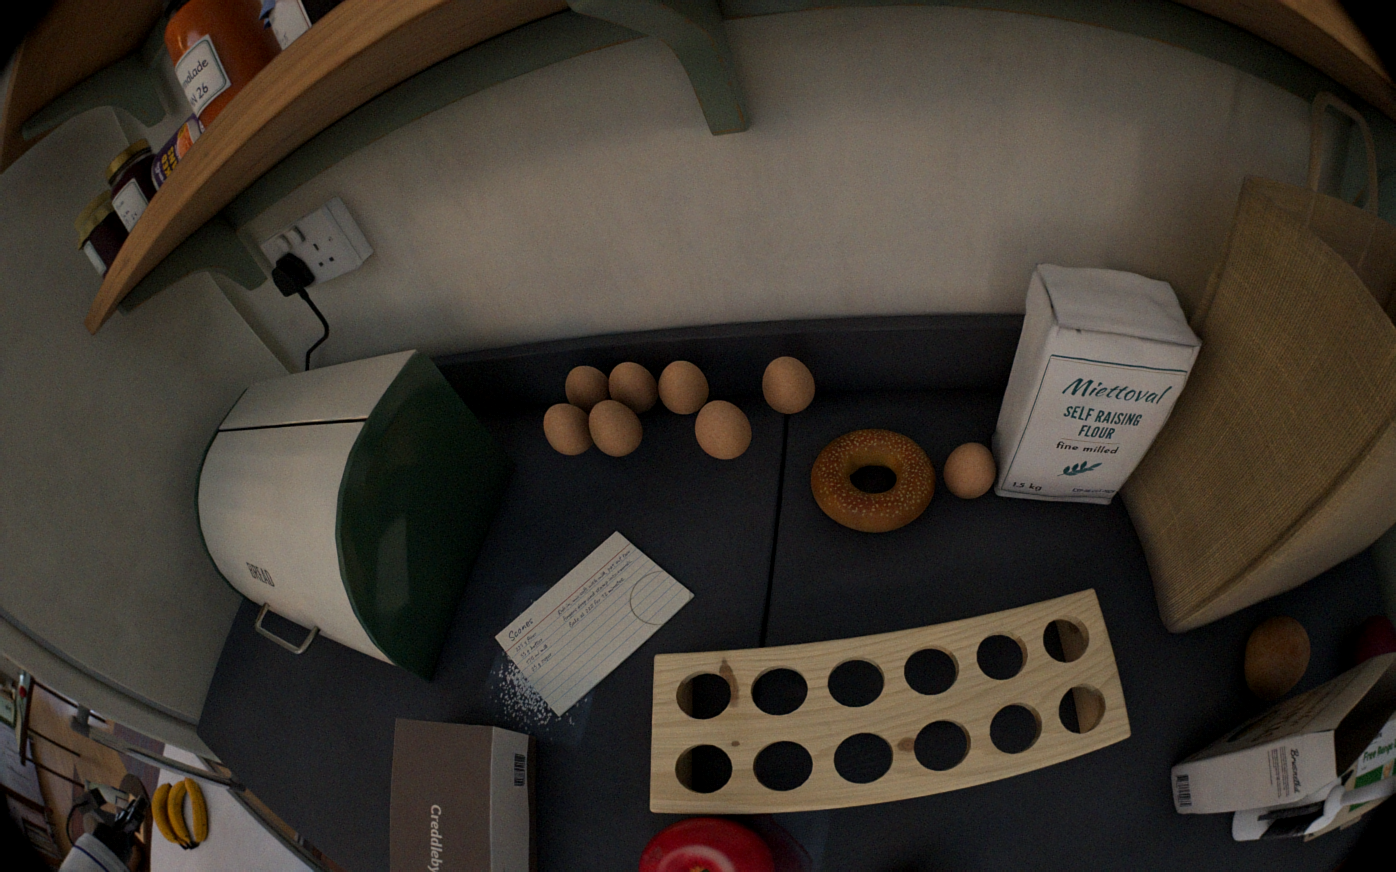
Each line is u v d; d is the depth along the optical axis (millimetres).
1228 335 187
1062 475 329
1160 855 141
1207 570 213
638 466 499
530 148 358
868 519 371
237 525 384
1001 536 358
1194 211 258
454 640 410
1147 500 300
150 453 402
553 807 294
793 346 464
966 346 421
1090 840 179
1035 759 206
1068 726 245
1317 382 115
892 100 283
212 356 499
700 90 258
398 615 361
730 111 274
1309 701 102
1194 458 239
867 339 440
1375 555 158
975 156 301
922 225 362
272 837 415
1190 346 209
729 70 248
